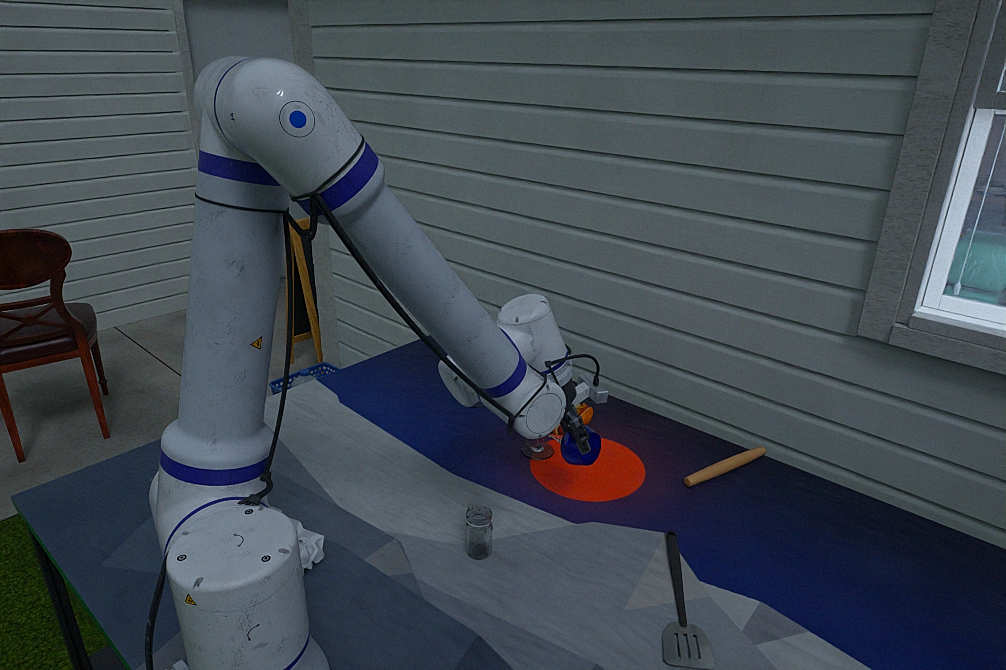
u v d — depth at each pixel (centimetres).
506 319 120.3
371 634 113.2
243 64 75.0
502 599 120.8
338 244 299.2
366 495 148.2
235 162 83.5
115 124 392.1
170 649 109.8
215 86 78.9
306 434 171.2
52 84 364.6
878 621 117.3
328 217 78.2
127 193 406.8
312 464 158.9
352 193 78.2
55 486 149.7
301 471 156.3
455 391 119.1
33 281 266.3
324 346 334.7
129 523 138.5
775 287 167.9
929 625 116.6
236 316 89.5
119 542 133.2
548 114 201.1
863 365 158.4
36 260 263.2
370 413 181.4
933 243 142.1
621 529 138.9
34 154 367.3
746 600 121.4
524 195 216.3
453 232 245.0
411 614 117.3
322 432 172.2
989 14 124.8
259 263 88.9
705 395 190.4
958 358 142.1
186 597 79.7
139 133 402.5
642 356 202.1
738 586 124.5
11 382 352.1
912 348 147.7
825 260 157.7
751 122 160.9
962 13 126.5
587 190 198.4
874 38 138.8
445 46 221.8
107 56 379.9
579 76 190.0
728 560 130.8
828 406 166.8
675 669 107.6
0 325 286.6
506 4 200.2
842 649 111.7
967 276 163.9
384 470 157.1
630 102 180.9
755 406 180.8
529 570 127.6
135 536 134.9
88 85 376.9
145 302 433.1
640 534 137.5
